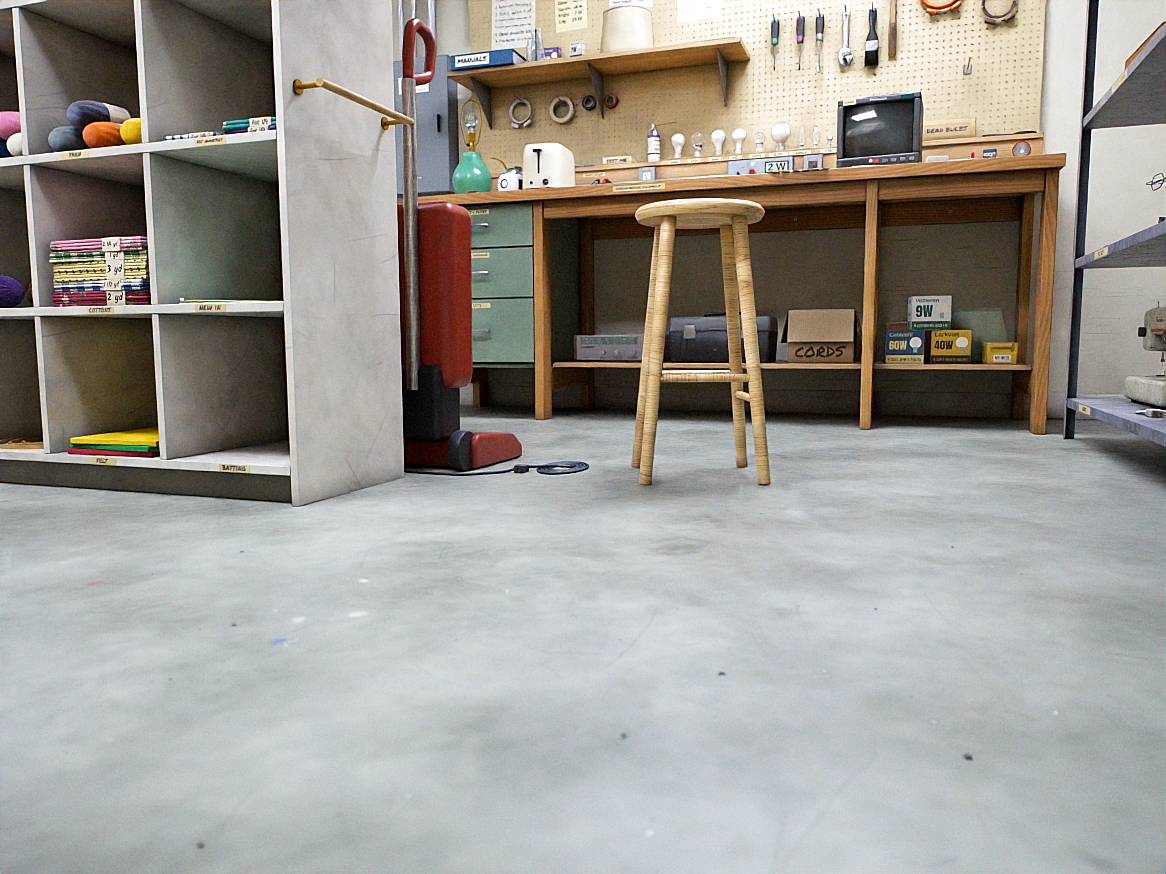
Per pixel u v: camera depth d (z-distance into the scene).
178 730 0.727
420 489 1.895
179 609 1.056
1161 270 3.278
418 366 2.148
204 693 0.804
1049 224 2.824
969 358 3.064
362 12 1.848
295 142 1.658
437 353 2.140
